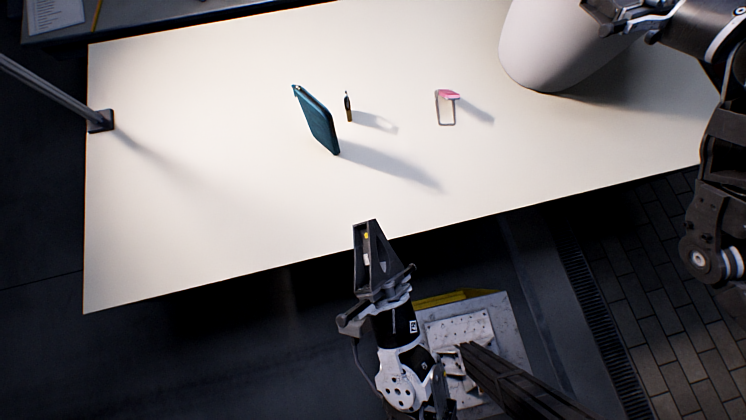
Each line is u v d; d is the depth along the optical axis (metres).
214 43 0.832
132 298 0.644
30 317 1.306
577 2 0.545
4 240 1.396
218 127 0.760
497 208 0.713
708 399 1.261
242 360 1.273
